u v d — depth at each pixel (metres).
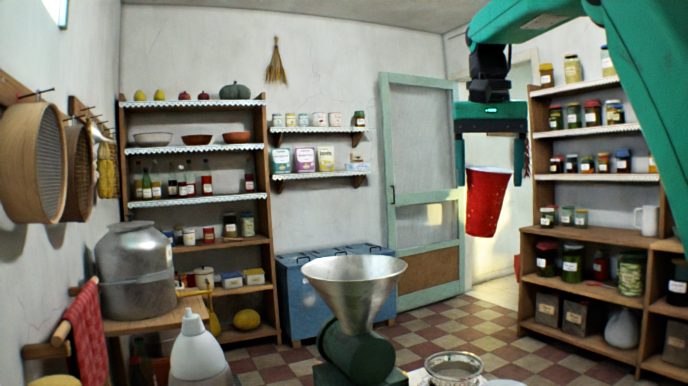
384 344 0.563
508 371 2.145
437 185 3.694
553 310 2.411
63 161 0.719
